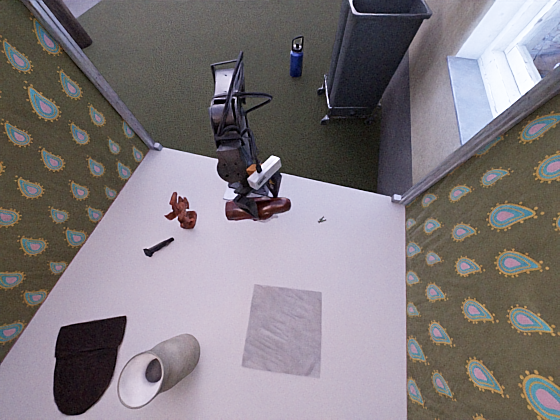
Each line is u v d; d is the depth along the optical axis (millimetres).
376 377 589
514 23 848
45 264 658
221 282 704
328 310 665
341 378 588
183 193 860
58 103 595
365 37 1321
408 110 1440
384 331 639
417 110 1302
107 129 750
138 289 695
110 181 809
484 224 460
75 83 623
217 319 655
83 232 753
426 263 620
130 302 677
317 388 579
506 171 438
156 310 667
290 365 601
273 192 589
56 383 572
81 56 604
